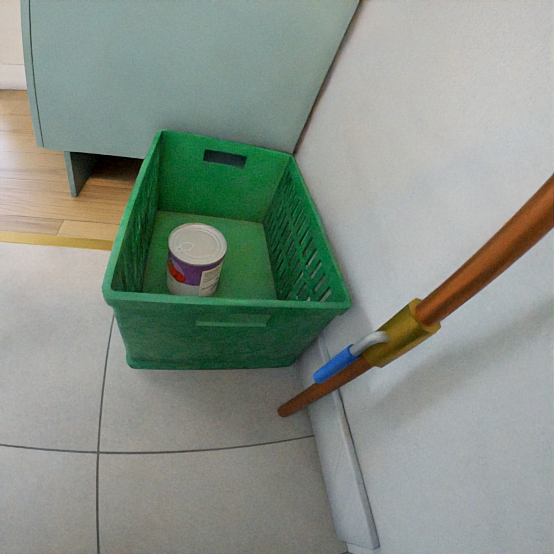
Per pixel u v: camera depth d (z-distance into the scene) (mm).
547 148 154
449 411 221
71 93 389
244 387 439
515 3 152
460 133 231
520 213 127
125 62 379
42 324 369
